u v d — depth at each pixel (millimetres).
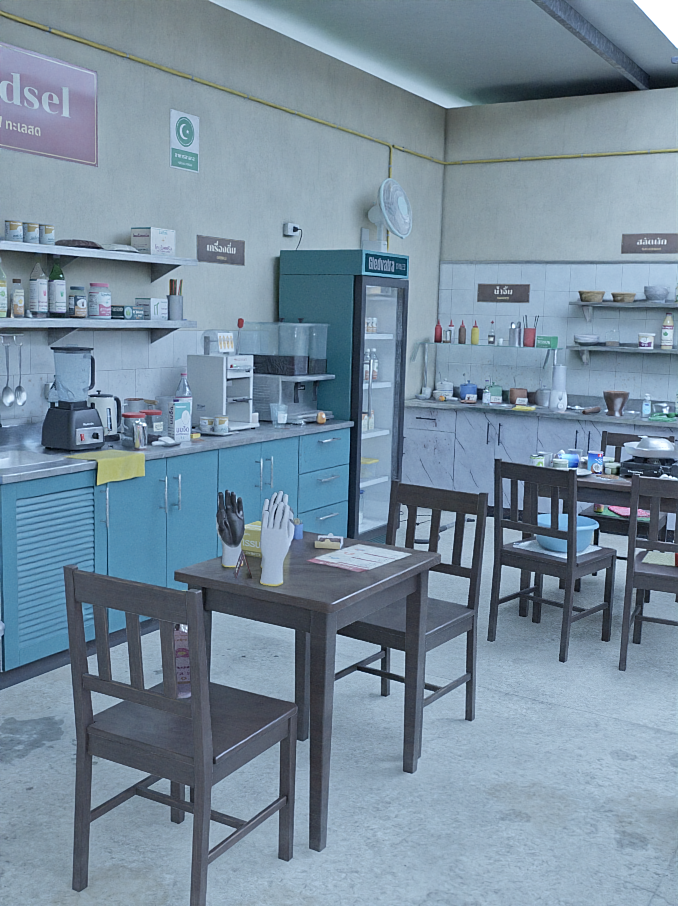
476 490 7521
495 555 4616
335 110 6566
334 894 2594
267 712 2647
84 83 4670
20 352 4401
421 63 6980
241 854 2771
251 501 5110
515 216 7767
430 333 8127
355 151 6835
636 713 3851
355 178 6870
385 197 6733
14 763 3279
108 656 2442
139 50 4962
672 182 7130
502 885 2657
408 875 2692
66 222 4663
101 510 4177
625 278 7369
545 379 7775
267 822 2949
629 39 6234
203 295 5581
